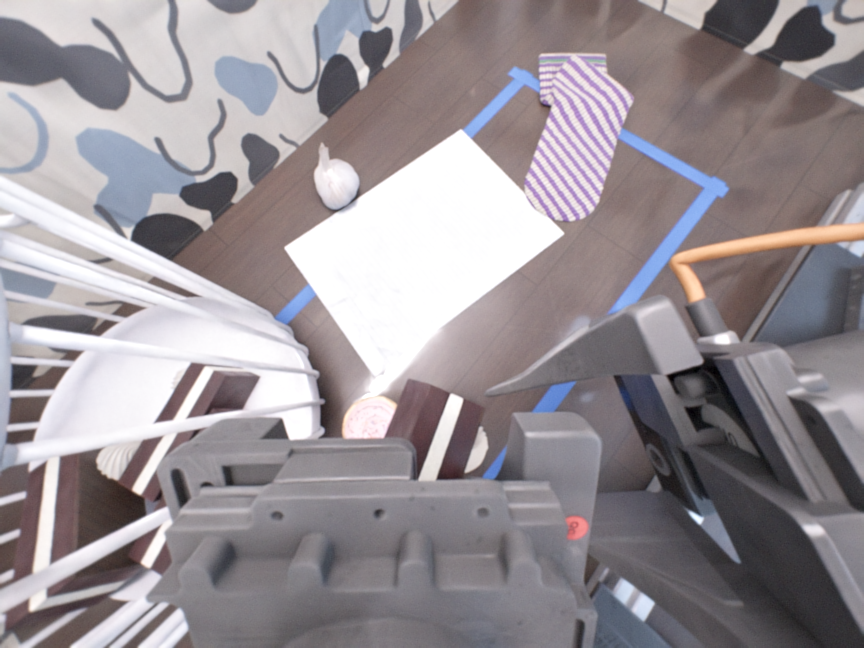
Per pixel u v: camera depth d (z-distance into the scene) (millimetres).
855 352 87
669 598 99
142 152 272
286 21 294
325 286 342
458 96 402
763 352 72
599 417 297
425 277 340
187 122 283
